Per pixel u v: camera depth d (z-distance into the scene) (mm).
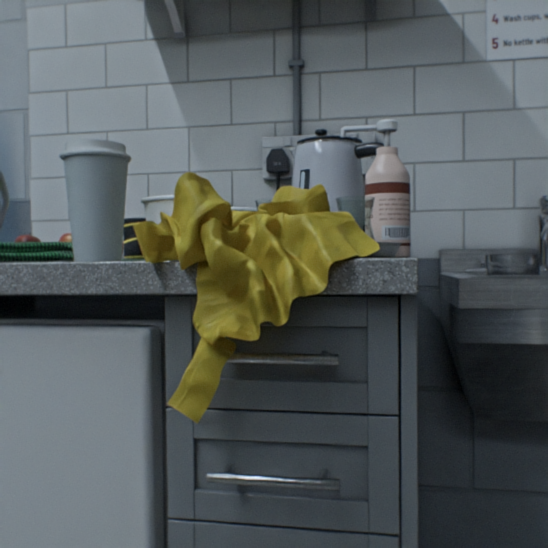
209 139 1334
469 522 1254
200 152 1339
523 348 894
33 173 1417
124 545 771
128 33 1363
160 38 1349
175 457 757
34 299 1346
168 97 1349
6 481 801
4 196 1044
